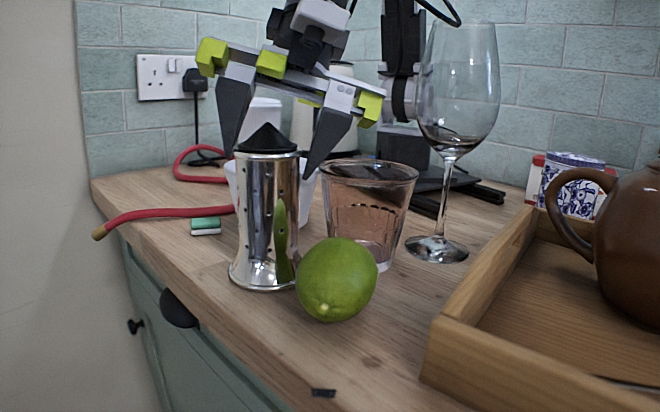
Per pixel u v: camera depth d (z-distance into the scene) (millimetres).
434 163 773
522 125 621
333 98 283
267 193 258
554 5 525
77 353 629
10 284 512
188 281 290
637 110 477
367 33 815
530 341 212
